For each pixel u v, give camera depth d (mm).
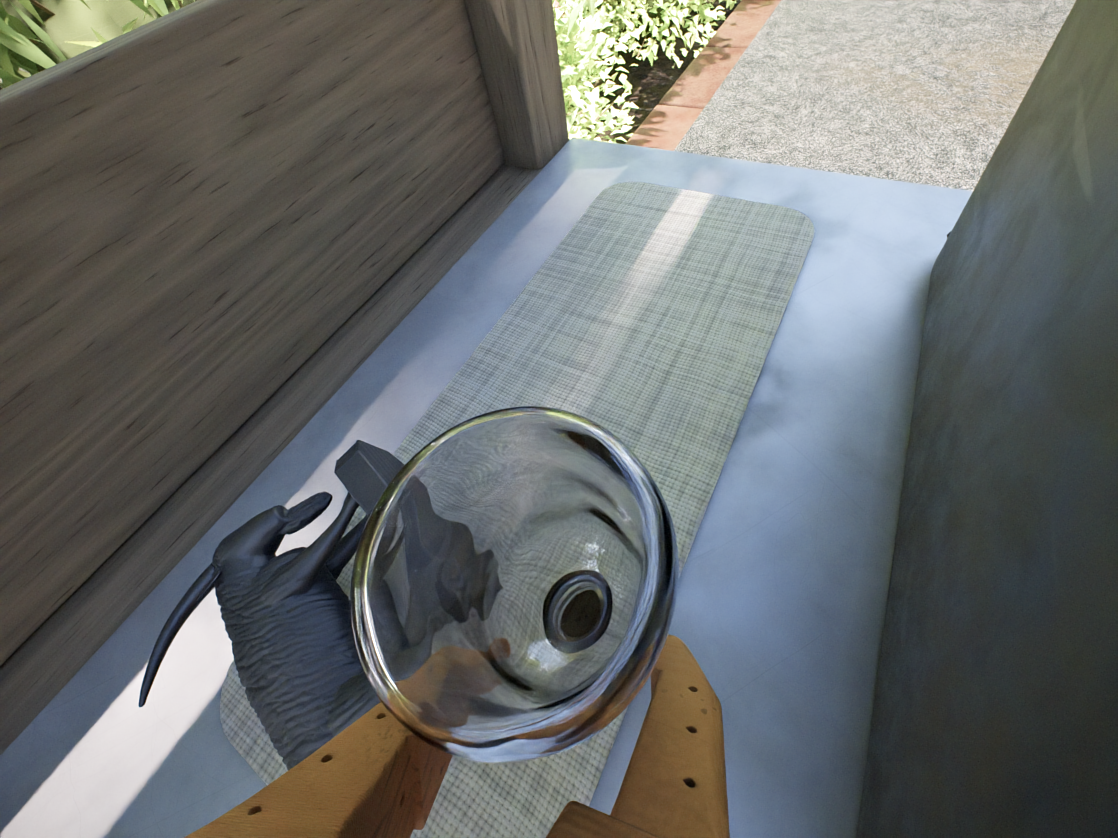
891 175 544
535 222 248
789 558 133
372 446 138
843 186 225
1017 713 61
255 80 154
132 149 134
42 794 128
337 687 110
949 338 133
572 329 195
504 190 273
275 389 203
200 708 135
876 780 94
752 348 175
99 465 155
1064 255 84
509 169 287
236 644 116
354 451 124
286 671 110
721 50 1096
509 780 112
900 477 141
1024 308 93
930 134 578
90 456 152
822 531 136
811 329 179
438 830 109
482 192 276
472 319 212
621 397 171
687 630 127
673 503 145
